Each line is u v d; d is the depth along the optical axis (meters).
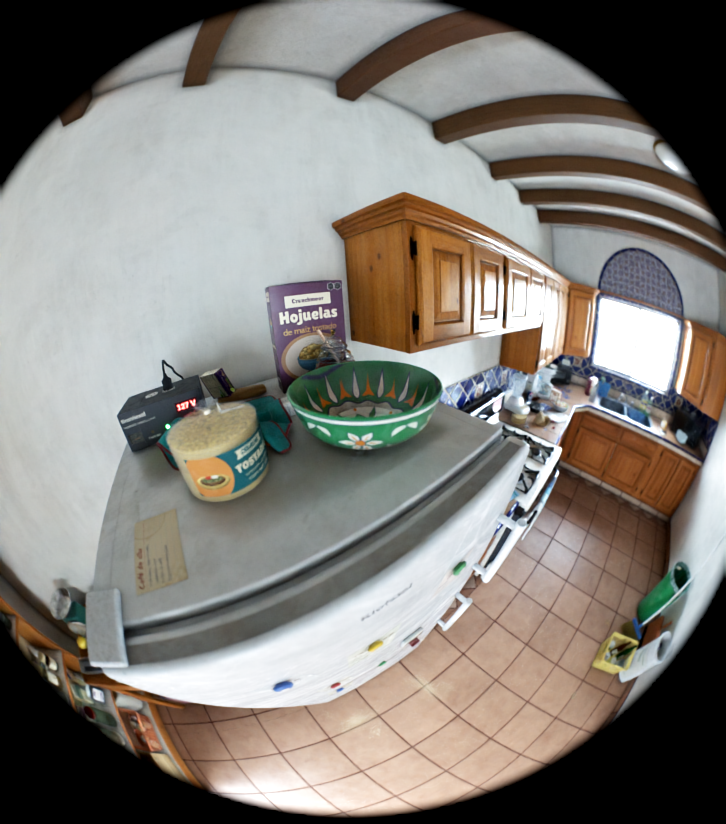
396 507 0.287
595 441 1.922
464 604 0.548
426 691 0.766
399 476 0.338
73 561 0.459
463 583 0.582
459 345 1.382
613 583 0.894
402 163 0.773
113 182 0.284
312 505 0.299
